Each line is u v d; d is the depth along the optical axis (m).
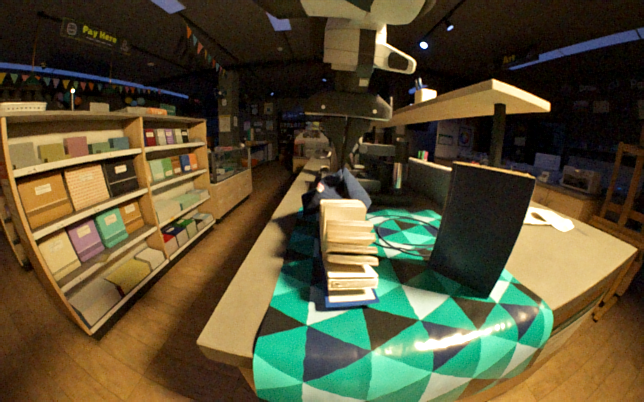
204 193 1.861
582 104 1.338
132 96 4.596
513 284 0.186
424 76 3.971
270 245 0.334
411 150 5.881
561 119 1.854
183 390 0.477
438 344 0.133
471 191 0.199
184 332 0.791
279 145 8.463
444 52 2.557
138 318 0.773
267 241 0.348
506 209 0.164
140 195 1.101
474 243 0.199
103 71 2.341
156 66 2.990
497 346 0.116
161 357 0.598
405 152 0.526
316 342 0.150
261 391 0.123
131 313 0.786
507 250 0.162
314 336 0.157
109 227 0.814
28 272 0.579
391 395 0.117
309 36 2.673
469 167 0.198
